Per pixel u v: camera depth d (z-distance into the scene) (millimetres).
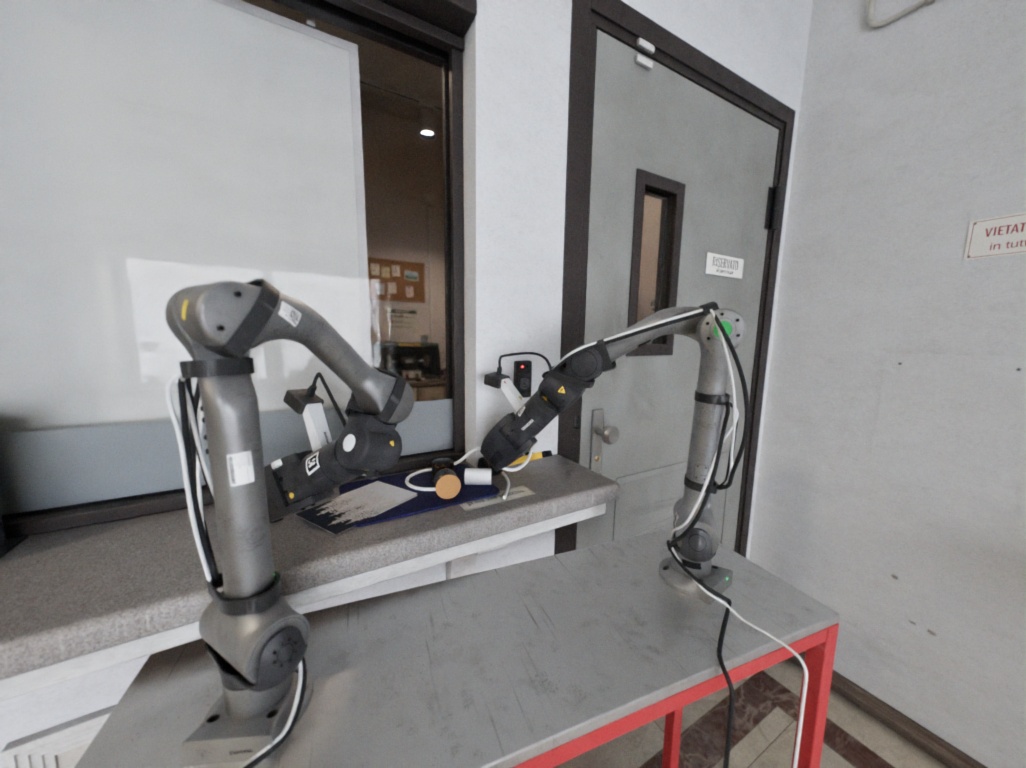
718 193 1260
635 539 814
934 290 1159
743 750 1222
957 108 1103
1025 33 1001
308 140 804
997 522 1082
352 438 511
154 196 698
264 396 822
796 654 529
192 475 407
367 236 3465
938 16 1127
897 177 1215
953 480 1148
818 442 1437
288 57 770
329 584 580
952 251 1124
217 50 716
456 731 418
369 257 3481
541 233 932
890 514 1274
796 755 536
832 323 1378
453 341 931
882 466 1284
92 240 666
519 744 405
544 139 903
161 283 717
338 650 521
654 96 1063
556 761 421
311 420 599
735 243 1343
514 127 860
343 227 857
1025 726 1066
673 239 1176
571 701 453
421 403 951
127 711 438
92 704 620
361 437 506
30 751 582
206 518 664
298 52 777
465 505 724
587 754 1201
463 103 864
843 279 1344
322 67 801
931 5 1138
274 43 756
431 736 412
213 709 423
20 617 435
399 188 3551
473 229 857
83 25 632
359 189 863
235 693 401
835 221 1355
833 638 607
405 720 429
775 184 1415
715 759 1195
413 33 799
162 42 679
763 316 1489
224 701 409
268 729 392
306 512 681
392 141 3470
